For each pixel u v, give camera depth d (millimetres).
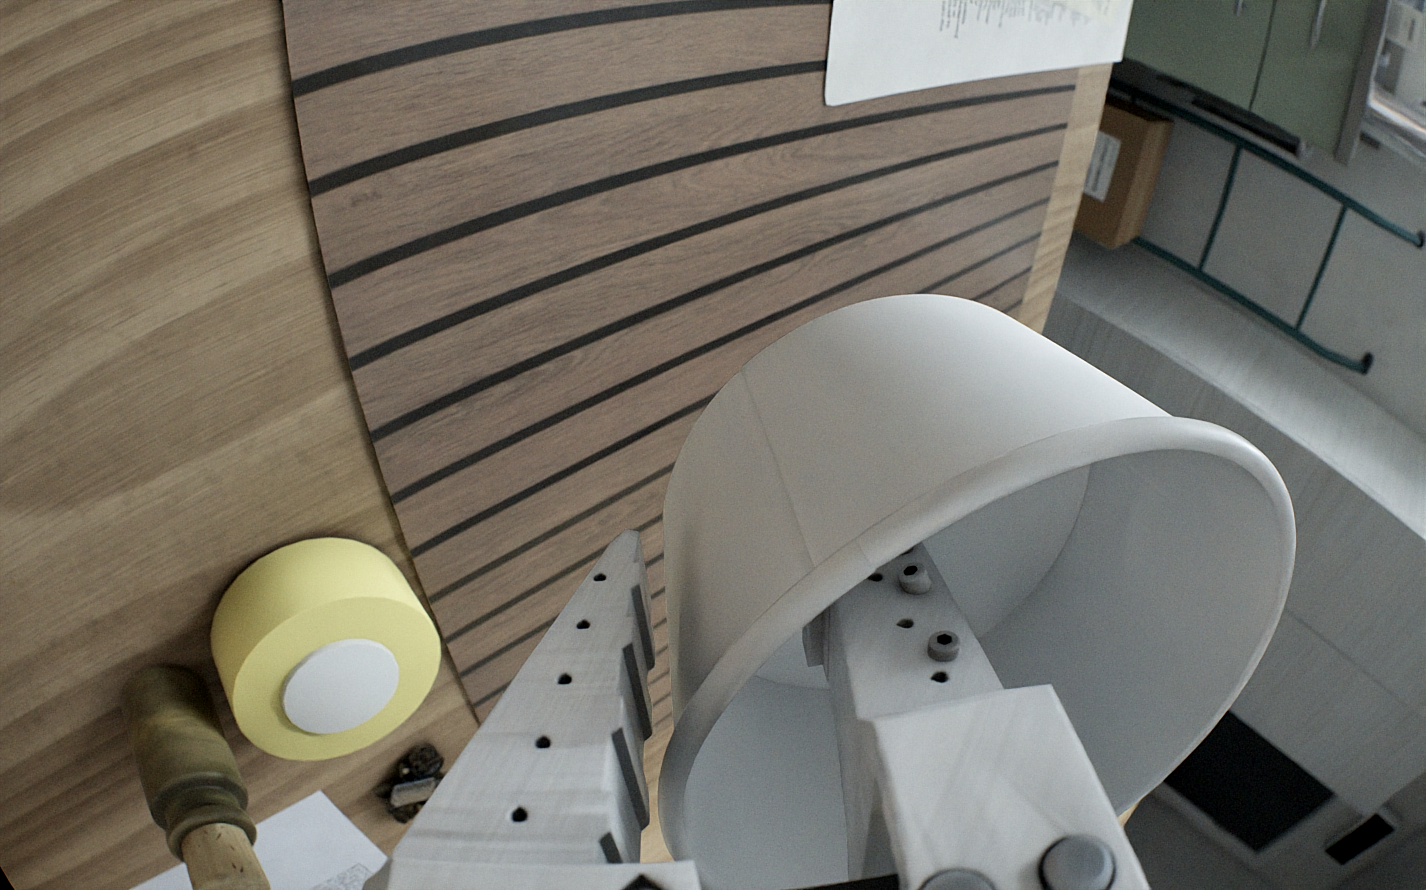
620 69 188
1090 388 98
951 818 52
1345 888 1681
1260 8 883
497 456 231
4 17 71
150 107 109
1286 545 98
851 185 283
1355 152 1217
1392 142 1031
